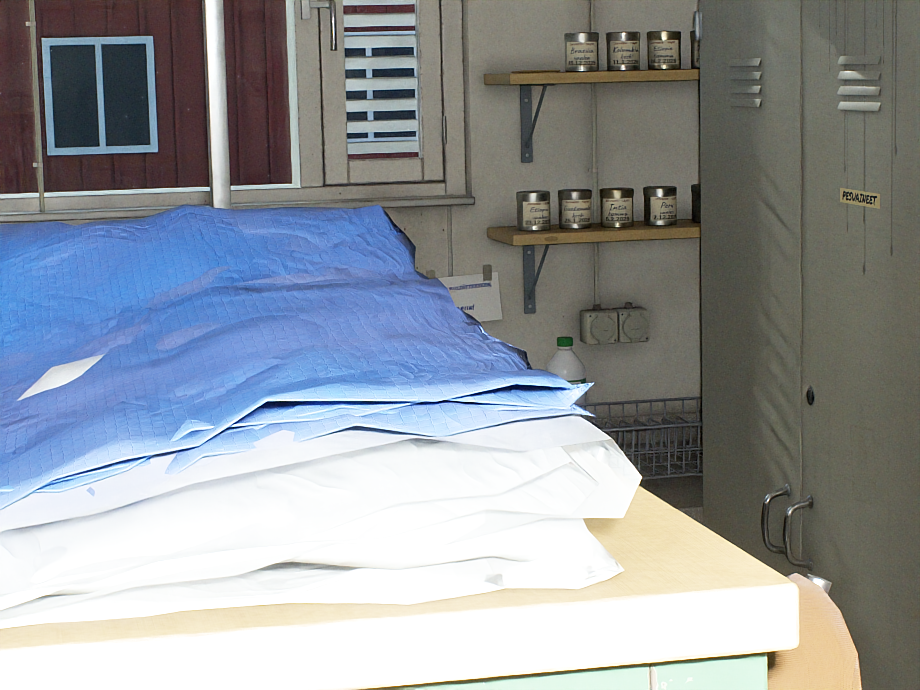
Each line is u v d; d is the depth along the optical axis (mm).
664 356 4400
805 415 3170
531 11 4237
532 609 451
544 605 452
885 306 2862
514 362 531
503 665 450
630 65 4134
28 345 651
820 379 3104
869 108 2869
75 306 673
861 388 2957
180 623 443
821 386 3102
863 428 2958
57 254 718
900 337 2820
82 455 465
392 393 469
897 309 2824
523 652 451
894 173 2810
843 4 2947
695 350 4414
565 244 4318
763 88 3269
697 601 459
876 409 2910
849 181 2960
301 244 719
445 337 566
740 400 3447
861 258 2933
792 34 3139
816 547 3155
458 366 520
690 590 460
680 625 459
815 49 3055
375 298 618
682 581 468
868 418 2939
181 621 444
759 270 3329
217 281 671
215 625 440
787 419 3244
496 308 4296
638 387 4396
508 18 4228
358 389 471
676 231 4138
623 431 4191
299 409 476
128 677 432
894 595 2884
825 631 585
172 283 676
